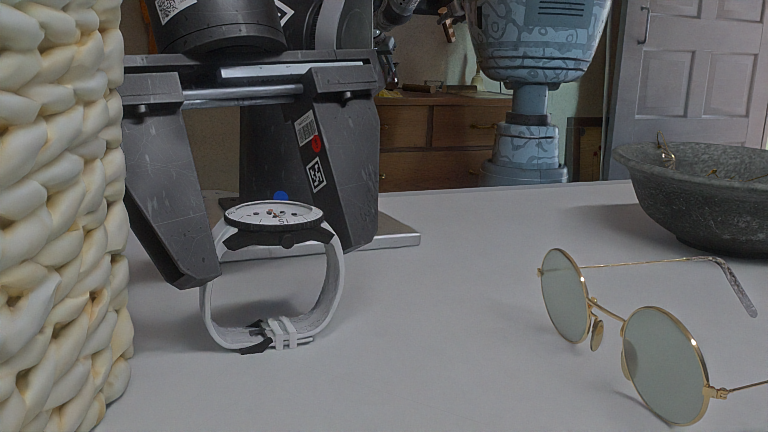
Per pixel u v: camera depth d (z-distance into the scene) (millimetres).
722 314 369
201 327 327
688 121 2890
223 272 405
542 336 332
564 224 549
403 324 340
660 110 2829
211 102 310
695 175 436
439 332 332
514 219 559
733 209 438
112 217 248
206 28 288
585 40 1770
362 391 272
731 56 2911
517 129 1870
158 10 298
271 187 466
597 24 1776
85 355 224
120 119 249
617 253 475
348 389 274
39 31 178
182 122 284
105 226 243
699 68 2847
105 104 226
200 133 2516
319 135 320
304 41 442
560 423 254
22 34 169
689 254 479
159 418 247
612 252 477
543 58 1759
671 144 574
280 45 312
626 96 2737
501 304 371
